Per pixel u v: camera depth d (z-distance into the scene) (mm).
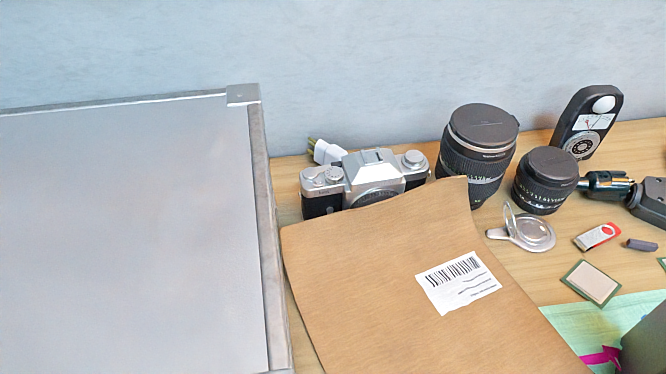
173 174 320
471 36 507
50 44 435
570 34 527
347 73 516
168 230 287
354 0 453
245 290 258
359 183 448
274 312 248
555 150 511
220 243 280
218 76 491
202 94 384
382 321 428
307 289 447
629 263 482
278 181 556
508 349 410
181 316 247
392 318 430
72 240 280
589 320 435
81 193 307
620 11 515
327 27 470
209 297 255
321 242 469
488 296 447
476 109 479
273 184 553
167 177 318
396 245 480
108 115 364
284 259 451
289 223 512
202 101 379
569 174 485
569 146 557
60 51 441
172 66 473
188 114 367
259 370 228
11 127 353
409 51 508
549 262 481
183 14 435
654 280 468
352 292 449
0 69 445
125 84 479
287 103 532
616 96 508
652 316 376
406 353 407
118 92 485
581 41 537
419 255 478
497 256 485
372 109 561
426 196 476
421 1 466
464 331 422
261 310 250
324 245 469
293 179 559
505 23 502
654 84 611
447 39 504
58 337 238
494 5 483
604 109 513
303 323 430
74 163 326
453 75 543
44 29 423
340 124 570
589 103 514
